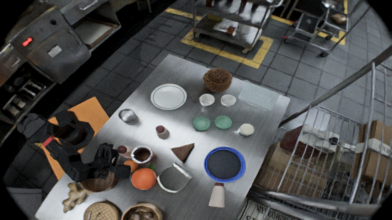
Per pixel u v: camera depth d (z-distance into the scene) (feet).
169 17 7.880
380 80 6.782
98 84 6.204
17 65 4.003
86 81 6.248
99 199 2.373
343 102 6.205
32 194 4.136
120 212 2.313
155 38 7.252
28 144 5.162
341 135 5.639
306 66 6.870
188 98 3.123
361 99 6.300
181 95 3.112
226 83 3.002
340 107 6.108
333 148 2.583
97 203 2.266
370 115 1.213
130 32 7.464
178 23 7.704
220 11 5.782
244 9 5.890
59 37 4.707
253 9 5.861
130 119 2.659
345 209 0.953
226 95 2.998
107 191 2.427
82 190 2.334
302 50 7.254
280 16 8.193
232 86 3.260
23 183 4.619
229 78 2.886
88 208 2.228
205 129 2.812
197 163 2.648
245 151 2.748
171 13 8.016
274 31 7.700
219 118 2.939
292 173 3.658
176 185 2.505
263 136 2.862
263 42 7.350
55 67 5.125
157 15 7.976
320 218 1.100
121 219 2.102
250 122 2.961
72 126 3.028
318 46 6.812
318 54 7.204
